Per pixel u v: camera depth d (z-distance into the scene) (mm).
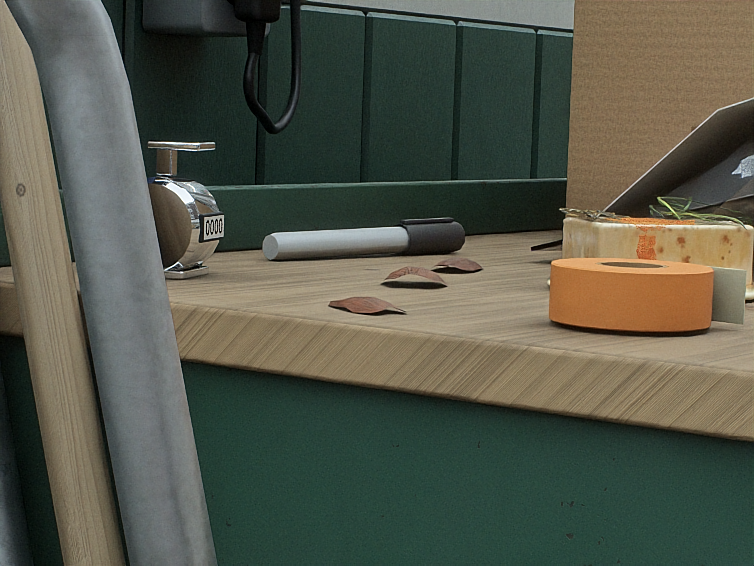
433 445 685
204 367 749
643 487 635
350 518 710
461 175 1481
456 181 1178
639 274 678
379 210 1108
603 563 646
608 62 1138
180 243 832
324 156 1333
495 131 1516
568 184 1158
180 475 498
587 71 1146
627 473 638
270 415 730
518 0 1535
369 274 895
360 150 1367
